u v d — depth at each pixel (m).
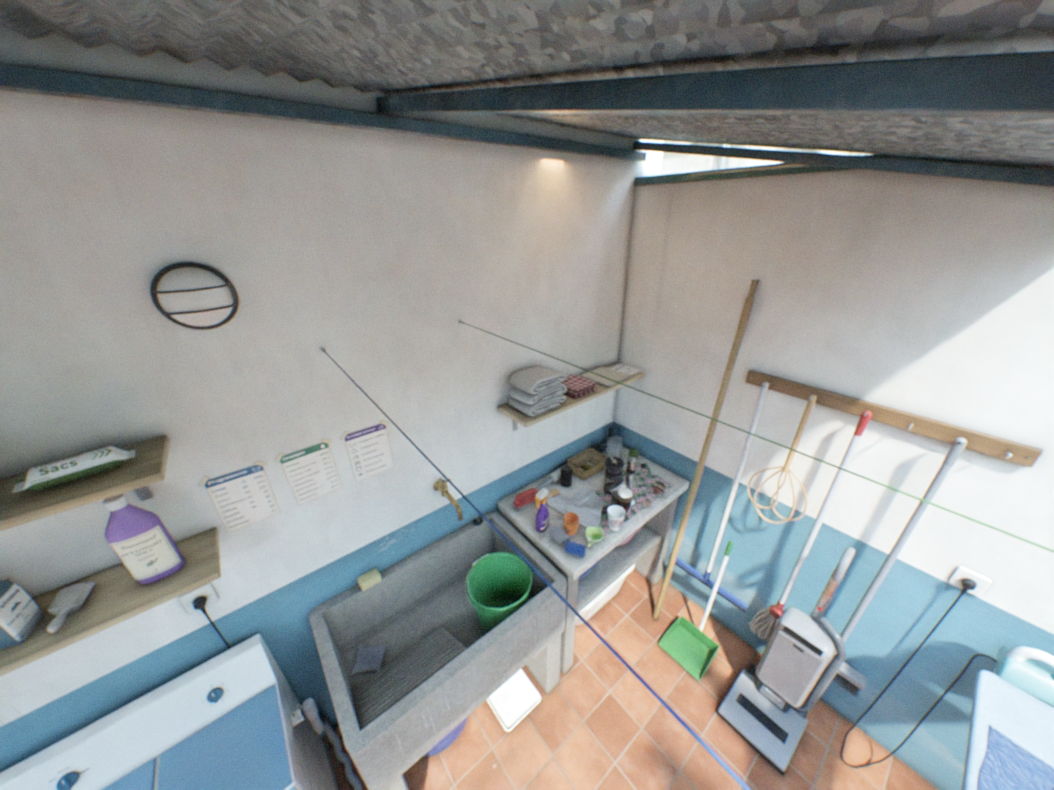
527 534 1.790
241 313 1.016
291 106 0.903
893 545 1.370
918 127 0.651
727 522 1.978
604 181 1.687
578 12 0.306
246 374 1.070
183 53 0.701
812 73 0.345
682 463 2.095
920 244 1.145
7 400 0.803
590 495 1.967
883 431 1.351
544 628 1.556
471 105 0.735
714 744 1.699
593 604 2.075
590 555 1.636
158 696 1.110
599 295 1.928
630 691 1.899
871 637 1.584
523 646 1.493
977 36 0.280
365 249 1.159
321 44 0.535
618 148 1.612
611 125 1.201
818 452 1.540
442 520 1.759
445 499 1.726
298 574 1.383
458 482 1.742
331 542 1.426
